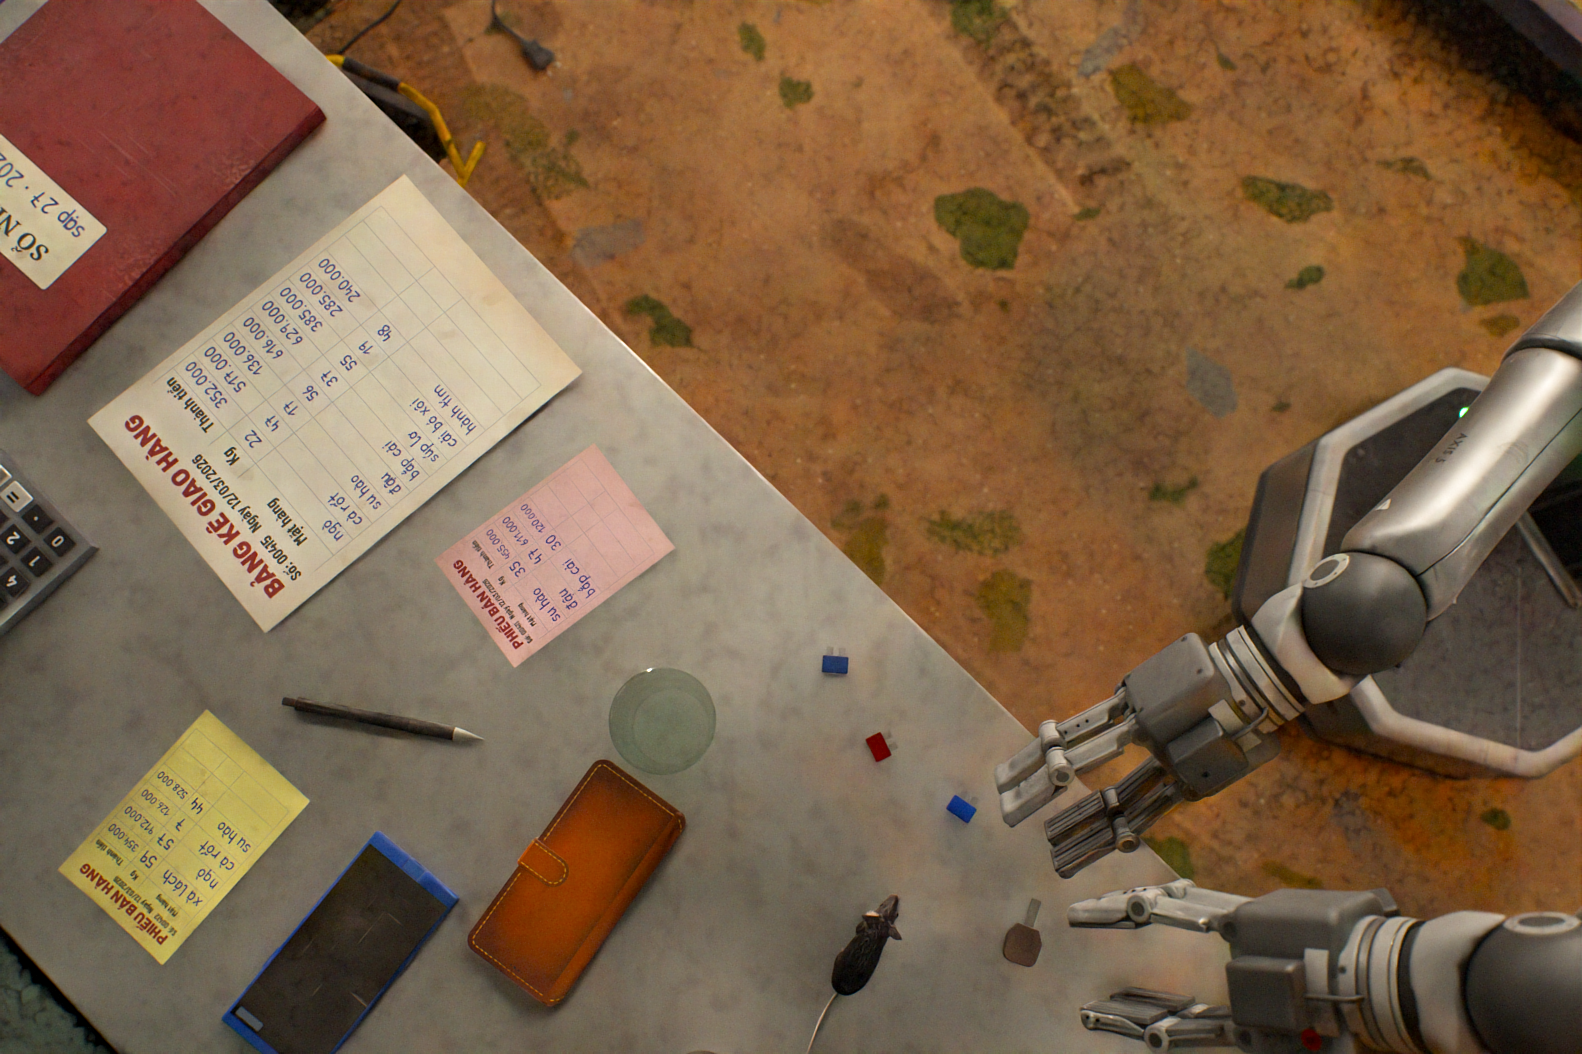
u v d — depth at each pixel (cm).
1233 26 197.0
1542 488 78.0
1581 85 189.0
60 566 90.7
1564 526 152.5
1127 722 79.1
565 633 92.7
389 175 97.8
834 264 188.0
